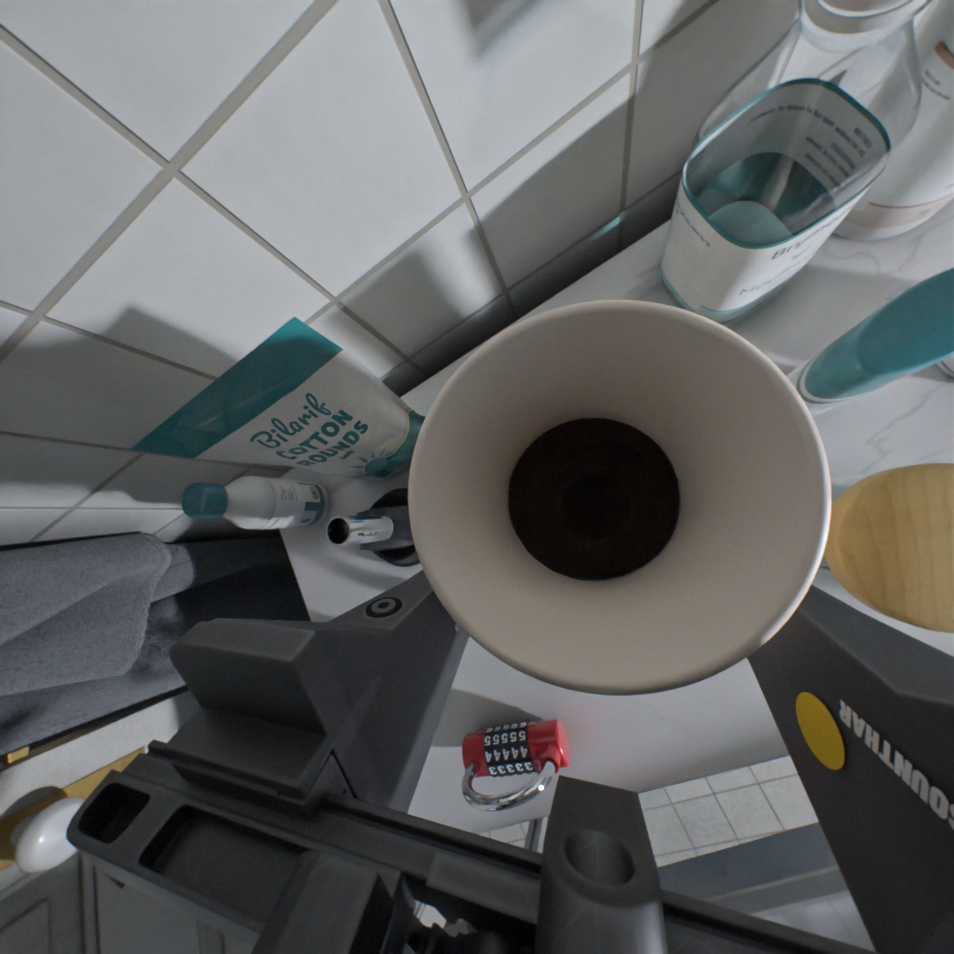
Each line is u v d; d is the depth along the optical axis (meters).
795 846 0.256
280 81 0.153
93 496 0.349
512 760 0.279
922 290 0.149
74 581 0.344
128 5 0.122
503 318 0.372
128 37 0.127
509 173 0.233
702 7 0.195
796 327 0.266
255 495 0.309
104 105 0.139
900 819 0.054
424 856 0.053
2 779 0.372
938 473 0.166
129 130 0.147
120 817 0.070
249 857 0.059
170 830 0.063
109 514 0.388
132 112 0.143
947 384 0.237
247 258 0.212
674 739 0.274
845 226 0.251
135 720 0.479
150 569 0.418
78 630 0.362
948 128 0.182
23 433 0.253
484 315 0.354
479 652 0.327
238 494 0.302
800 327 0.265
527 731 0.287
